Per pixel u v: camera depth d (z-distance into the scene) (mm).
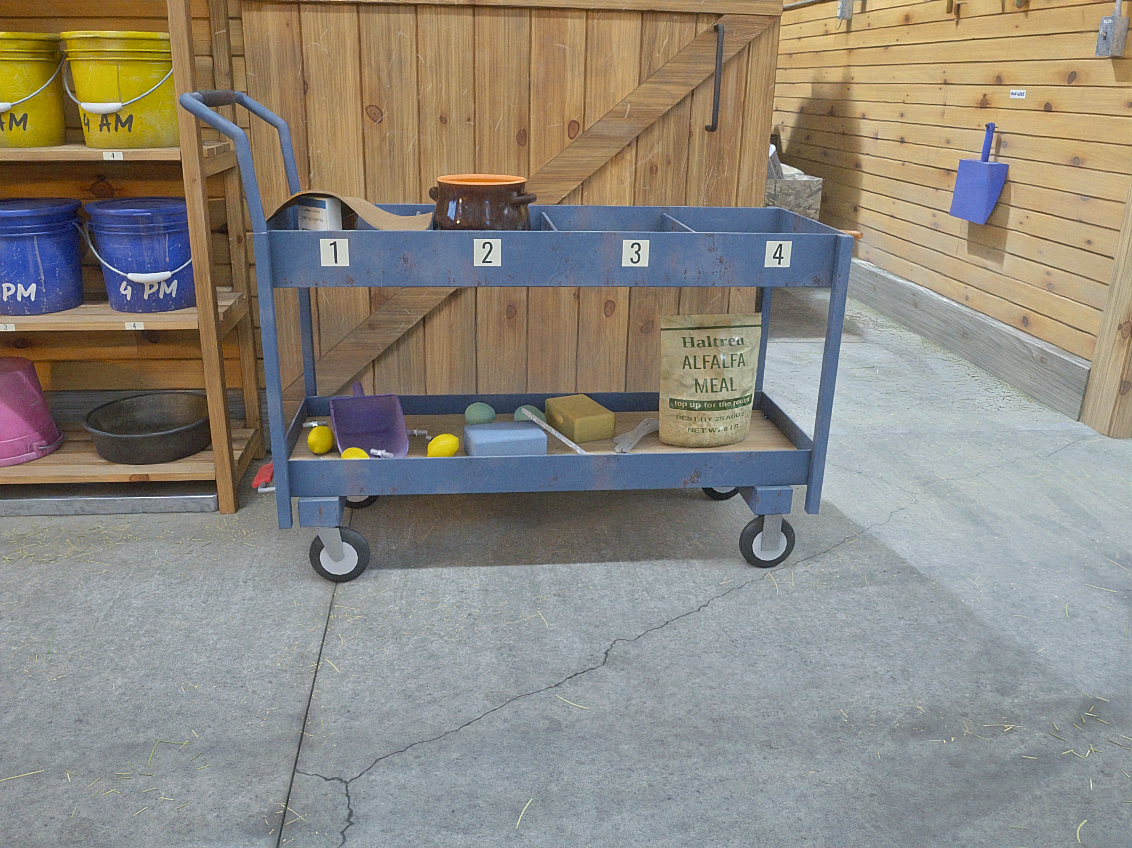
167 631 1759
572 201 2407
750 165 2424
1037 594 1962
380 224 1837
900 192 4309
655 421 2203
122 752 1435
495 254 1733
